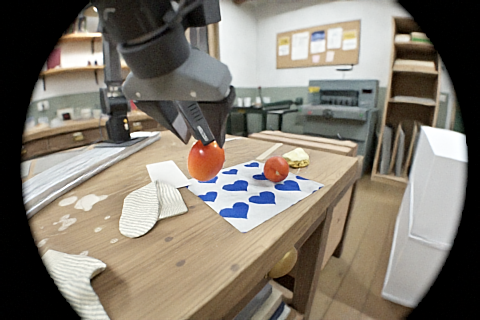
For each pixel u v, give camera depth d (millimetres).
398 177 2265
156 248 233
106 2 110
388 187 2202
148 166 507
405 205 1372
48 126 1492
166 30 150
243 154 596
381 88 2616
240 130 4025
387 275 1070
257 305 590
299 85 3469
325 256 989
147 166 507
